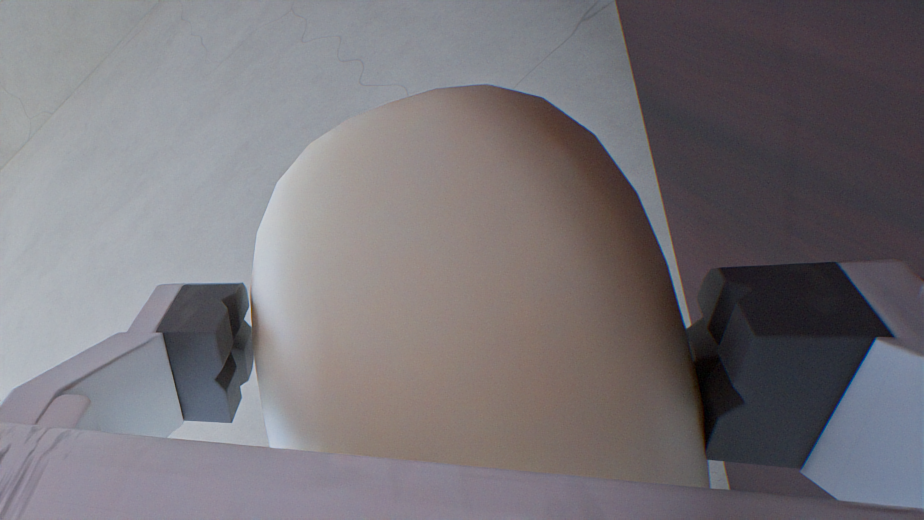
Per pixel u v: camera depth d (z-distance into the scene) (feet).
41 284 6.458
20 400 0.286
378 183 0.270
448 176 0.258
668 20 0.605
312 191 0.287
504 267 0.247
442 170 0.259
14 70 8.380
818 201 0.591
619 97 2.992
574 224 0.240
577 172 0.243
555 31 3.438
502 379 0.246
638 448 0.231
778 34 0.506
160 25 7.577
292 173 0.303
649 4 0.613
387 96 4.137
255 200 4.600
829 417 0.214
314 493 0.167
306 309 0.281
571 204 0.242
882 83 0.456
